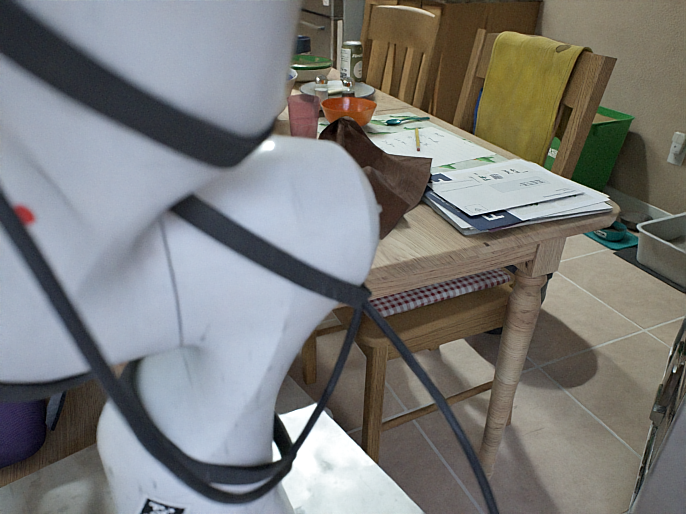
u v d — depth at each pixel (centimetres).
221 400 30.1
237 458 32.5
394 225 82.8
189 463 30.5
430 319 111.2
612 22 257.9
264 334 28.6
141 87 14.3
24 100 14.6
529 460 137.6
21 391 25.5
